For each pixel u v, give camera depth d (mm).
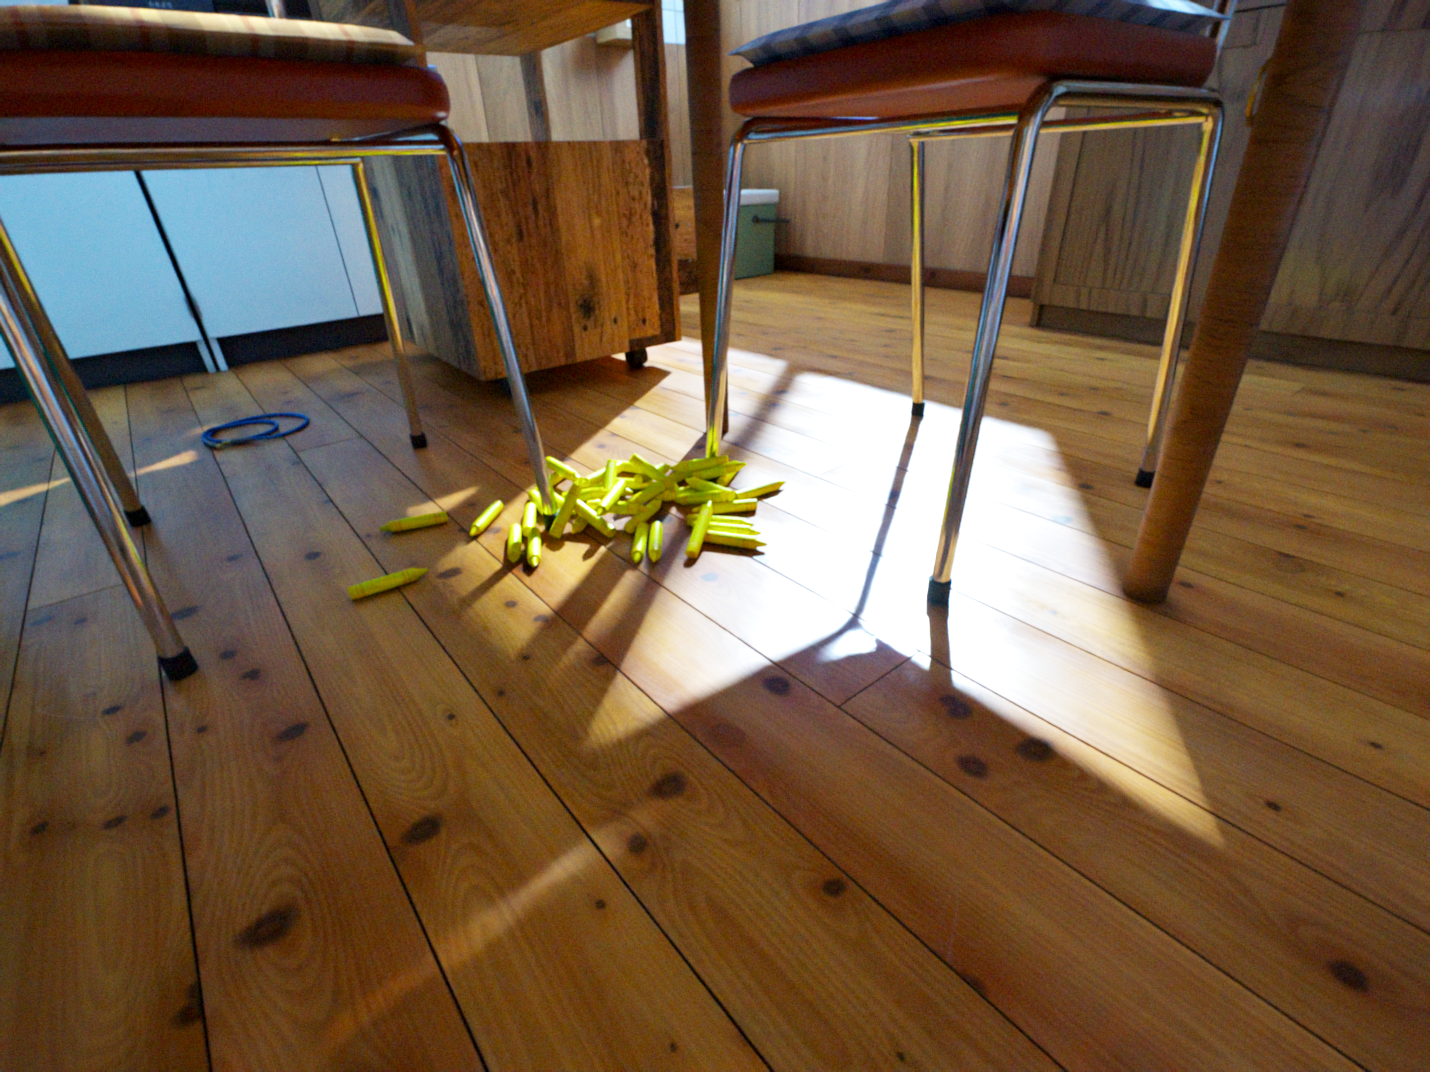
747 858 420
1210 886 391
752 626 633
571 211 1212
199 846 441
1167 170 1367
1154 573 623
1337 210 1197
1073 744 490
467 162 642
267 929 390
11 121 458
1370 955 354
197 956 383
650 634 628
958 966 358
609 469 889
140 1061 333
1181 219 1378
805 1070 319
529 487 933
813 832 435
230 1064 330
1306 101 435
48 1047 339
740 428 1108
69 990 364
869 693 547
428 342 1443
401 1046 334
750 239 2558
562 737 517
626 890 404
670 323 1428
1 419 1332
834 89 590
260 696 571
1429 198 1107
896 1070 318
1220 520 778
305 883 415
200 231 1487
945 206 2154
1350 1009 332
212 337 1570
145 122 517
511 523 838
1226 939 364
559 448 1060
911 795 457
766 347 1596
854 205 2415
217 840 445
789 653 596
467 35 1324
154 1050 337
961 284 2197
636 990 354
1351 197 1178
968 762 480
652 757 496
